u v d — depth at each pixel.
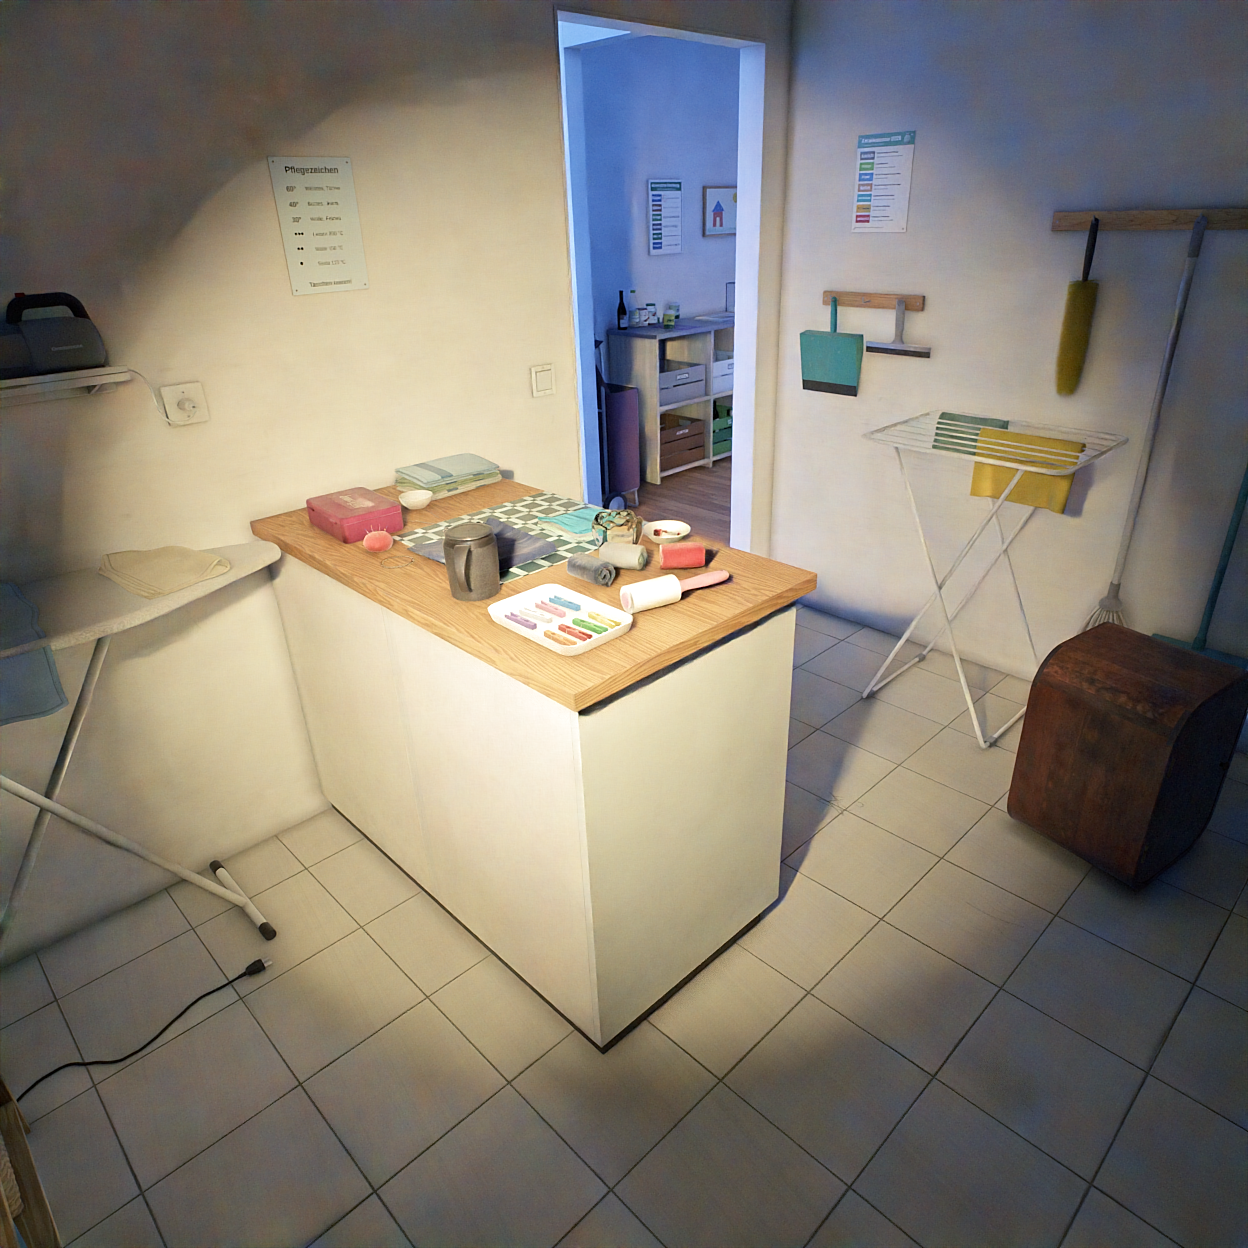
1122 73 2.290
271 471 2.101
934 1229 1.433
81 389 1.762
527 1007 1.865
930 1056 1.728
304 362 2.078
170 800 2.167
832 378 3.184
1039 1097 1.640
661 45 4.888
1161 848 2.099
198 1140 1.608
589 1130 1.608
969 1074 1.689
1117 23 2.263
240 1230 1.461
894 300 2.940
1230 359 2.327
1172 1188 1.482
